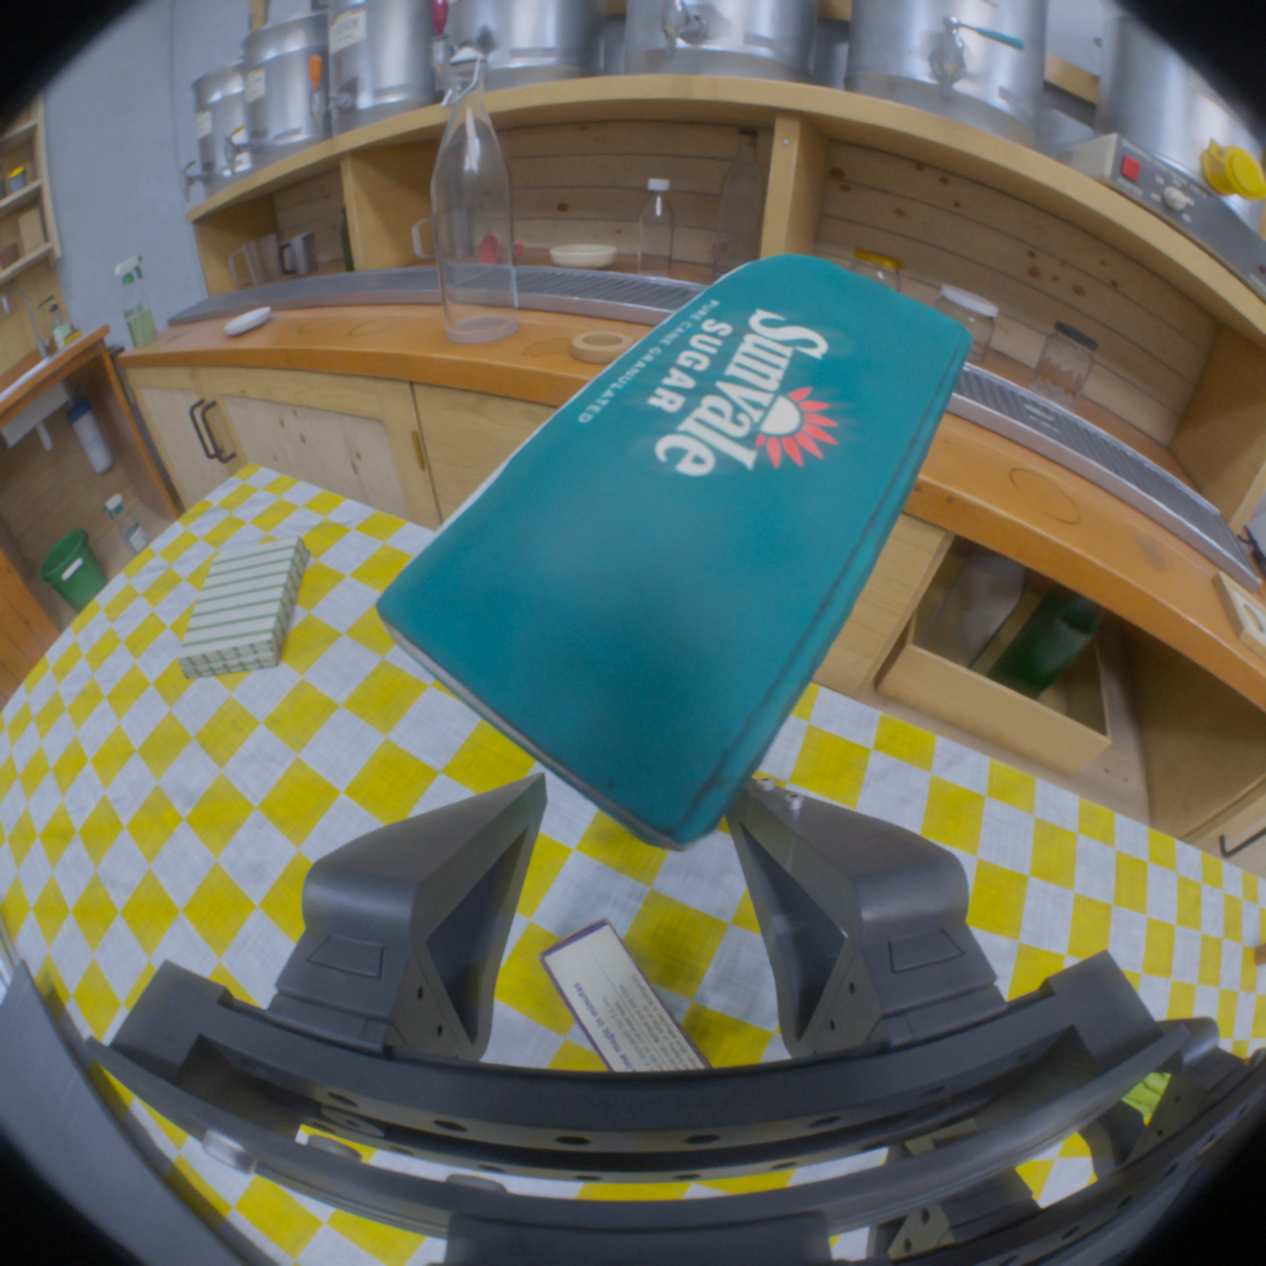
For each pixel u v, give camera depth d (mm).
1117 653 704
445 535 52
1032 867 222
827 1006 68
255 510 407
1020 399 442
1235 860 347
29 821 188
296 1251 77
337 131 521
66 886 171
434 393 492
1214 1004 123
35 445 930
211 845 216
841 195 584
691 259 778
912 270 621
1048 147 351
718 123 563
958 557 683
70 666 279
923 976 54
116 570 1239
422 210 782
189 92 609
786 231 484
